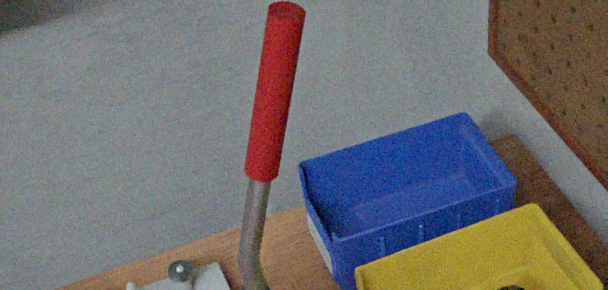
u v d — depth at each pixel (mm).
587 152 893
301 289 959
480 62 1111
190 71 1486
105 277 992
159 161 1565
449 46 1179
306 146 1650
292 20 606
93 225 1595
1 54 1366
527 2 912
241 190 1658
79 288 985
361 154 985
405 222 908
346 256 911
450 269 914
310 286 961
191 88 1505
